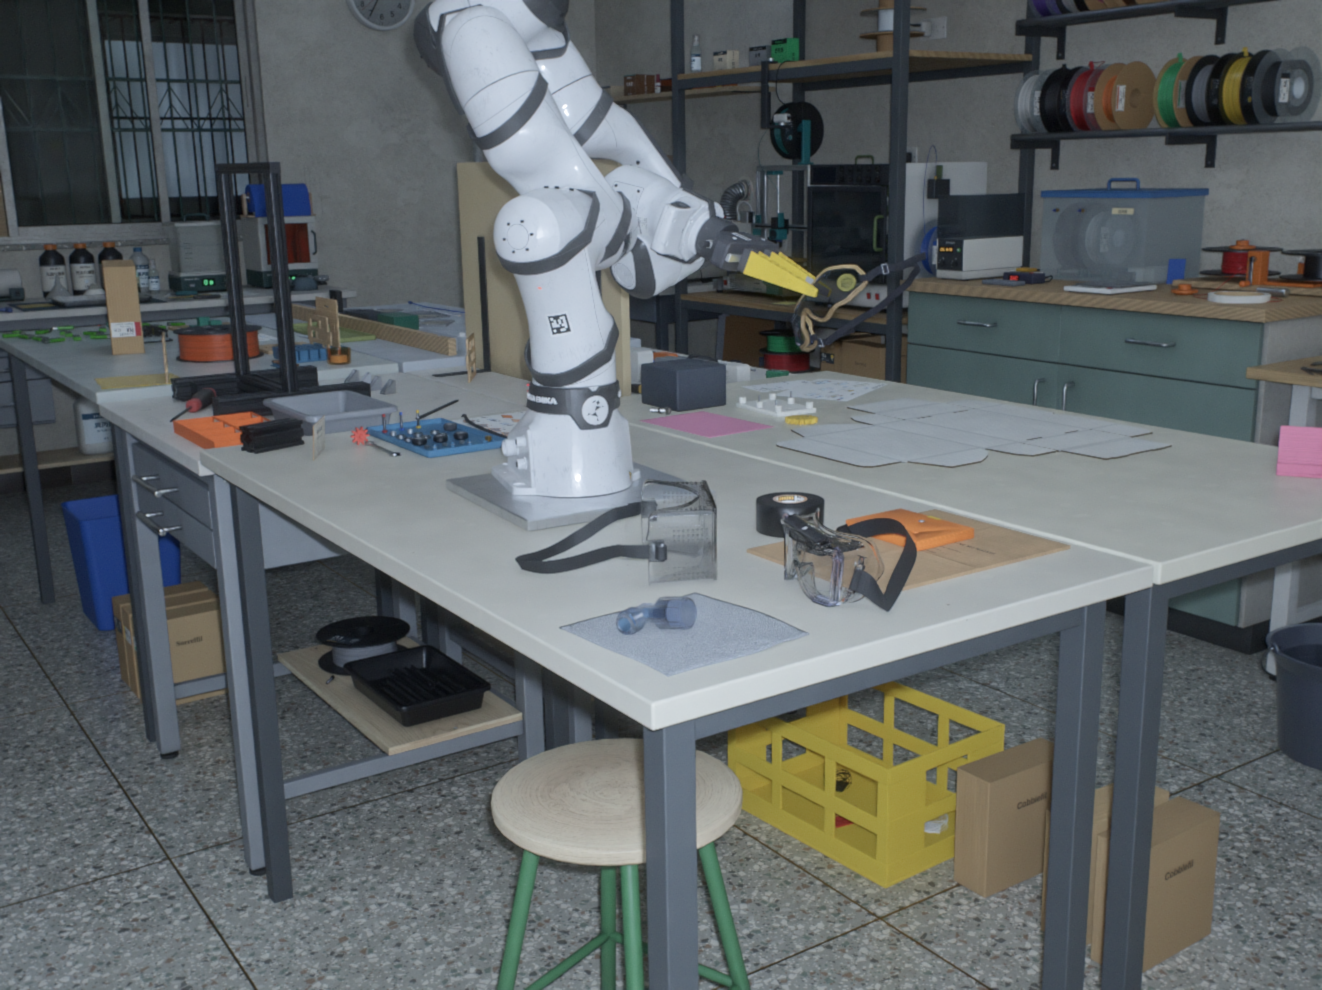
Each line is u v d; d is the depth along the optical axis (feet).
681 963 4.018
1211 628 11.313
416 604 12.700
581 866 7.897
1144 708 5.106
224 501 7.331
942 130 15.282
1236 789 8.729
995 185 14.764
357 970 6.919
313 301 17.259
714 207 5.983
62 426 17.619
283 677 10.930
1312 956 6.914
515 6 5.710
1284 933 7.118
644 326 20.935
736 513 5.596
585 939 7.154
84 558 11.933
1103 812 6.975
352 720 8.689
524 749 8.771
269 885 7.584
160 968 6.975
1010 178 14.579
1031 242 14.469
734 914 7.366
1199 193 12.418
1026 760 7.588
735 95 18.256
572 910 7.434
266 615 7.217
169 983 6.845
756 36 17.718
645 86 19.366
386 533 5.382
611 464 5.780
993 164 14.745
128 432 8.884
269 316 13.520
